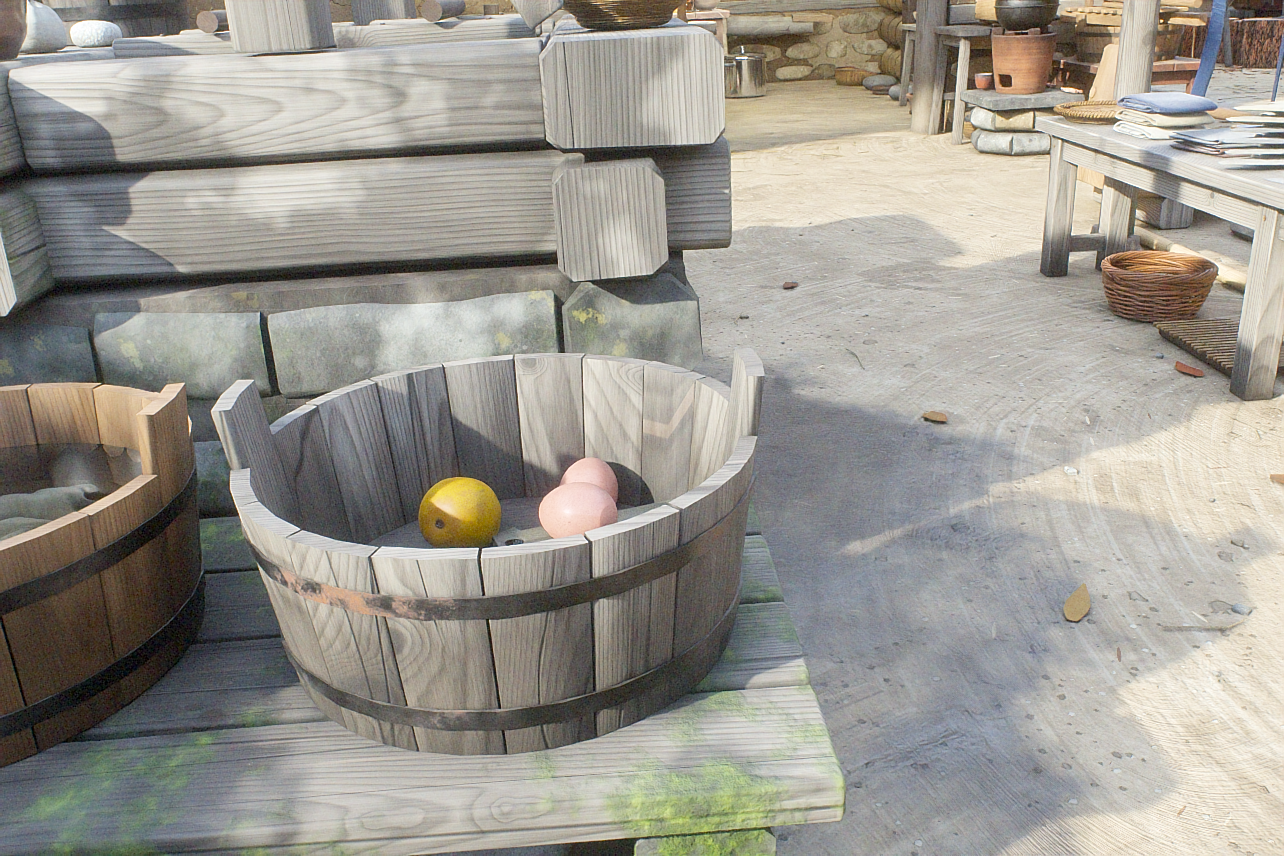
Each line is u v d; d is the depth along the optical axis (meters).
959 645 1.349
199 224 1.263
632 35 1.185
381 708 0.818
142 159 1.233
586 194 1.196
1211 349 2.204
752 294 2.865
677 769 0.802
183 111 1.215
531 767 0.811
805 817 0.791
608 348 1.310
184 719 0.885
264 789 0.803
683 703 0.875
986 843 1.044
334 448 1.048
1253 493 1.689
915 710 1.235
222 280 1.335
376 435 1.086
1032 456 1.852
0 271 1.188
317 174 1.255
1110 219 2.838
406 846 0.779
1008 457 1.852
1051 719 1.209
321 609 0.797
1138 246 3.049
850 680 1.292
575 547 0.751
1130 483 1.740
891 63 7.844
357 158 1.274
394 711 0.816
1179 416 1.982
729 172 1.281
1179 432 1.916
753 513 1.177
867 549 1.582
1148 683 1.261
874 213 3.738
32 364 1.277
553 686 0.801
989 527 1.626
